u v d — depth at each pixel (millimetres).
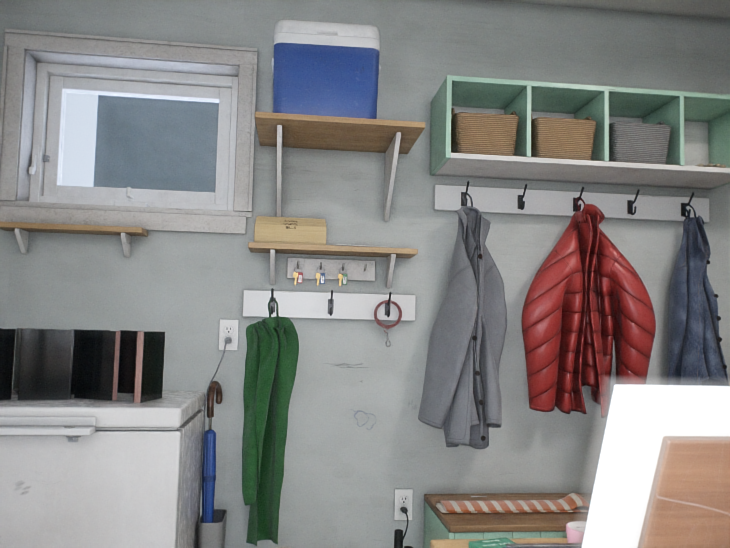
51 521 1729
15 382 2119
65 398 1928
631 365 2383
